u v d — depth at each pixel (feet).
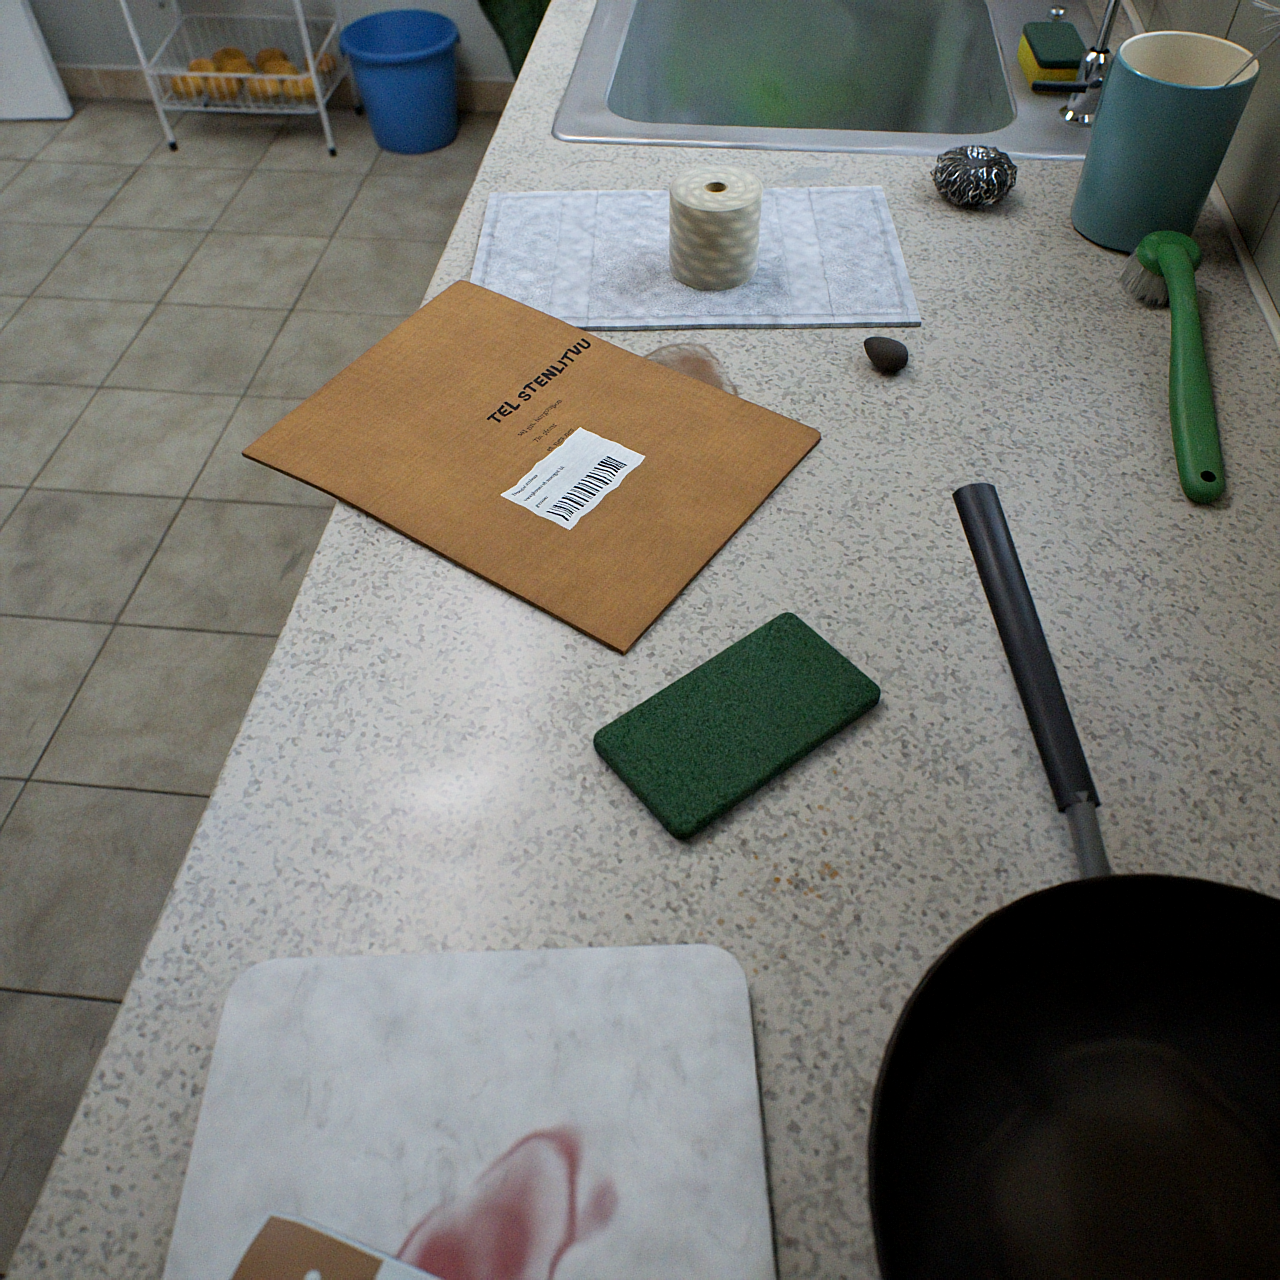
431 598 1.903
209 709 5.424
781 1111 1.338
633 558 1.941
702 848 1.576
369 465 2.113
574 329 2.385
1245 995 1.409
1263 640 1.811
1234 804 1.609
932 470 2.099
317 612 1.886
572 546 1.963
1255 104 2.568
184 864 1.573
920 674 1.776
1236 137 2.659
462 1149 1.282
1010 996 1.414
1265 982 1.392
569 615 1.855
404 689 1.774
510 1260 1.203
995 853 1.563
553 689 1.769
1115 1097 1.327
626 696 1.757
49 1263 1.244
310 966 1.432
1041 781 1.640
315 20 9.295
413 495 2.056
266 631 5.751
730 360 2.340
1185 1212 1.247
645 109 3.943
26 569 6.077
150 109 9.834
